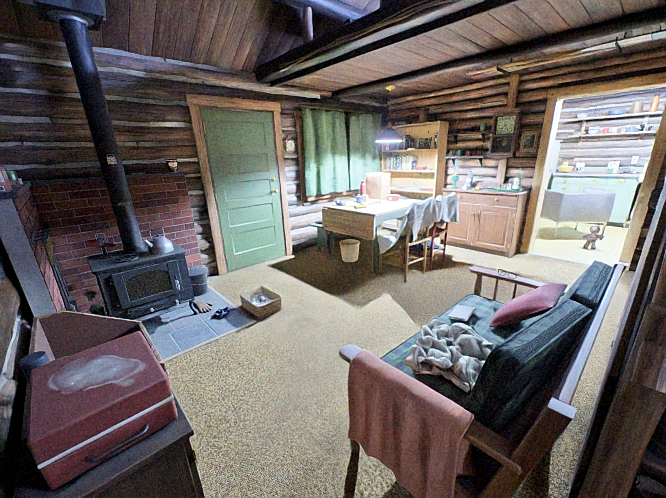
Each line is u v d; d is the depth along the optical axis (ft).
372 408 3.864
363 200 13.254
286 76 10.912
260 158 12.207
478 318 5.924
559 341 3.148
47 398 2.684
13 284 5.070
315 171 14.007
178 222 10.261
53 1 6.152
